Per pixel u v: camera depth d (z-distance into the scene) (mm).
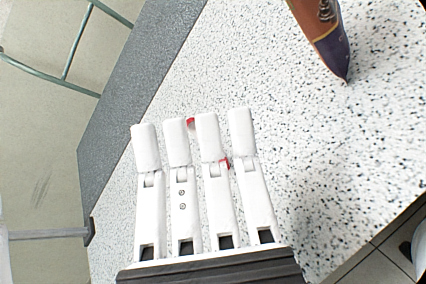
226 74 325
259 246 84
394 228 695
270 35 281
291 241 203
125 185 477
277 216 218
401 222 686
